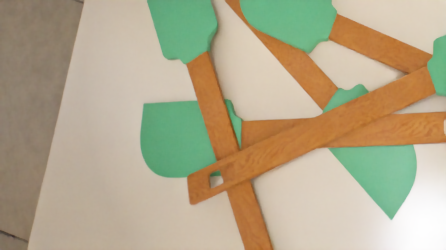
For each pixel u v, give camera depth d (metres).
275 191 0.298
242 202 0.288
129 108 0.314
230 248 0.291
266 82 0.314
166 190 0.300
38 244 0.295
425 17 0.320
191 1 0.313
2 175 0.814
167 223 0.295
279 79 0.314
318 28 0.312
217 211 0.296
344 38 0.312
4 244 0.788
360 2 0.325
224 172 0.292
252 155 0.288
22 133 0.830
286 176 0.299
